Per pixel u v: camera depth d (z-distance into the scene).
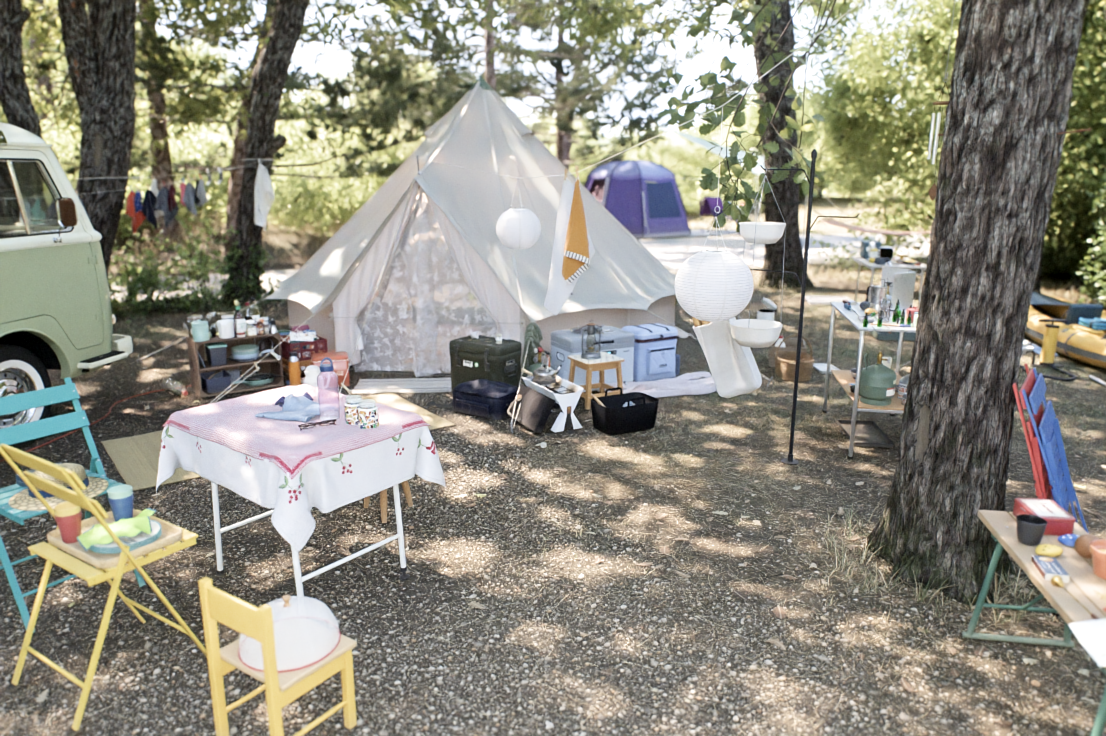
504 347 5.713
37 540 3.623
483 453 4.767
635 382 6.200
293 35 9.599
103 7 8.649
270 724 2.140
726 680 2.624
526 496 4.125
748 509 3.963
